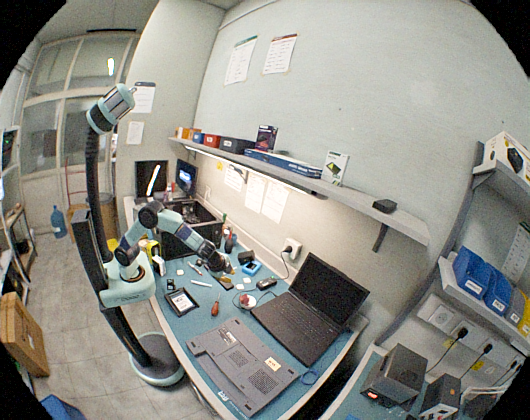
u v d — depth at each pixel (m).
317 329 0.674
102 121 0.370
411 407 0.258
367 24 0.434
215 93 1.321
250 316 0.712
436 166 0.447
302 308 0.780
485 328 0.228
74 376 0.373
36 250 1.021
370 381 0.387
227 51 1.153
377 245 0.626
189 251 0.971
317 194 0.560
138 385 0.674
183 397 0.743
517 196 0.139
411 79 0.420
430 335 0.439
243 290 0.847
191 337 0.546
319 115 0.747
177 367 0.826
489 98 0.183
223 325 0.609
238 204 1.251
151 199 1.525
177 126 1.547
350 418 0.299
